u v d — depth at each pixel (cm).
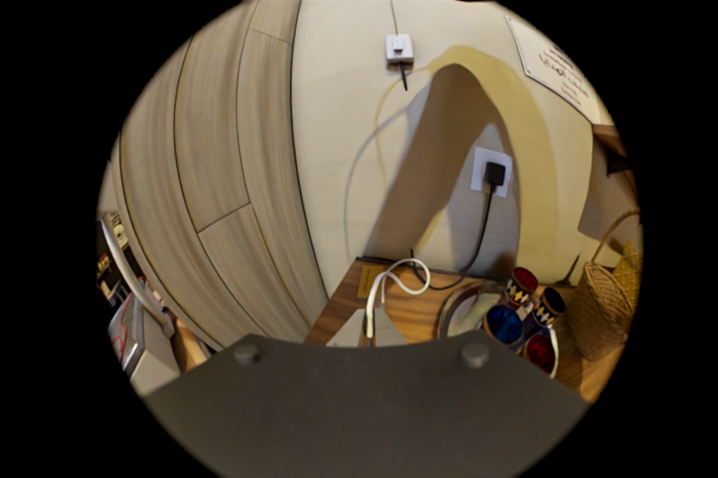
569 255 17.9
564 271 20.3
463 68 11.1
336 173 30.5
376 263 35.5
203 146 10.7
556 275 22.3
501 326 18.2
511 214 22.5
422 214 29.7
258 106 16.4
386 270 33.3
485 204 24.0
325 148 27.9
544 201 17.5
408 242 34.2
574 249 16.4
